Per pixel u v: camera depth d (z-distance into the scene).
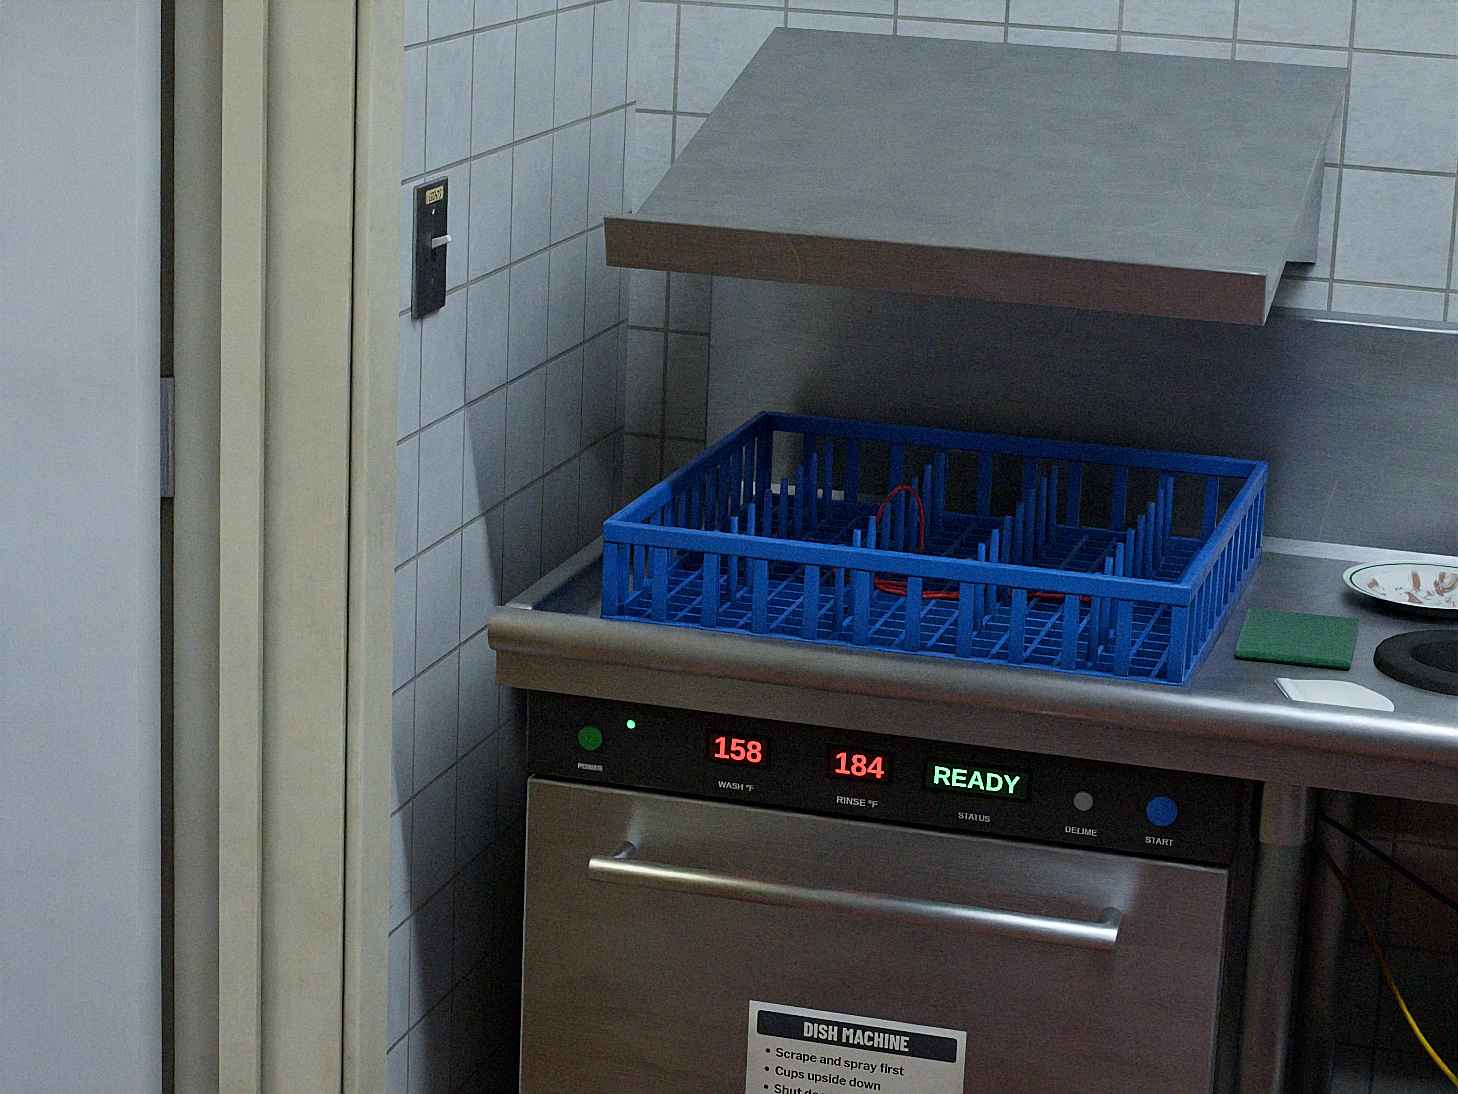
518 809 3.297
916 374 3.343
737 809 2.867
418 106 2.832
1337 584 3.164
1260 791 2.743
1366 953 3.407
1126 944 2.798
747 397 3.398
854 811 2.837
